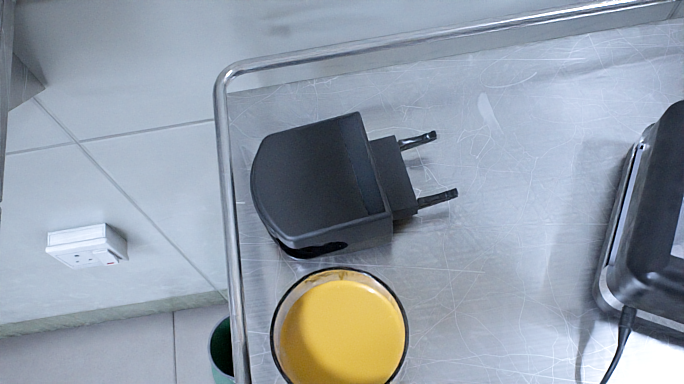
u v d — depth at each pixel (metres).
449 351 0.408
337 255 0.439
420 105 0.478
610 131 0.456
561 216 0.435
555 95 0.471
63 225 0.854
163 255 1.010
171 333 1.300
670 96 0.462
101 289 1.123
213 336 1.128
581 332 0.405
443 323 0.415
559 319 0.409
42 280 1.039
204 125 0.672
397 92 0.484
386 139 0.439
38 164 0.699
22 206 0.786
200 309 1.314
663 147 0.376
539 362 0.400
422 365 0.406
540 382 0.396
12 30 0.404
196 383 1.257
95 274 1.048
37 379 1.289
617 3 0.439
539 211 0.438
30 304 1.146
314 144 0.413
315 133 0.416
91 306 1.207
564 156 0.452
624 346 0.399
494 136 0.463
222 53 0.566
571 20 0.591
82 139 0.664
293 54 0.446
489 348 0.406
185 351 1.283
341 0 0.524
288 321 0.302
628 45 0.482
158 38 0.536
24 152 0.672
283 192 0.402
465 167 0.456
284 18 0.534
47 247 0.856
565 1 0.564
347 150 0.409
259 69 0.449
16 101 0.514
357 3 0.530
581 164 0.449
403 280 0.428
